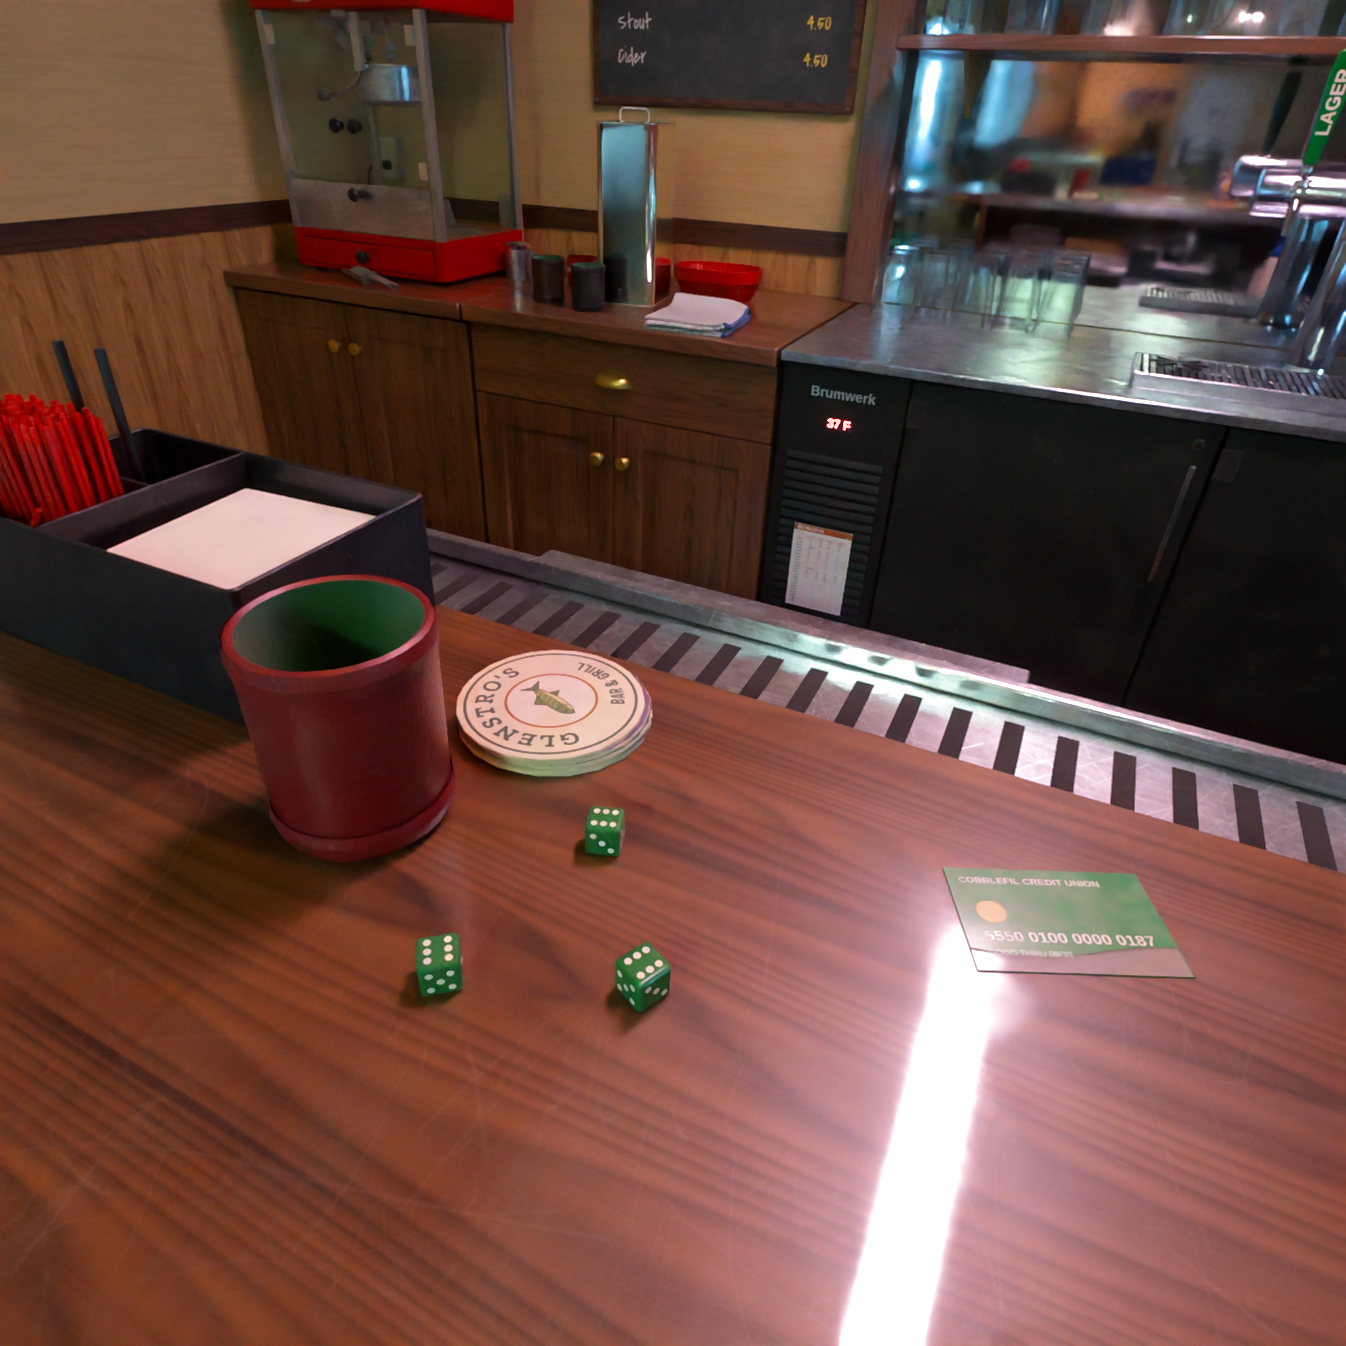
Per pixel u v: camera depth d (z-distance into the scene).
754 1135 0.281
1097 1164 0.277
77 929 0.340
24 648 0.507
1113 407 1.620
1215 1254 0.256
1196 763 0.485
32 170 1.957
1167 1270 0.252
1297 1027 0.321
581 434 2.199
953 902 0.367
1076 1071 0.304
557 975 0.330
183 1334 0.231
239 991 0.319
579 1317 0.237
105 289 2.166
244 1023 0.308
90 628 0.471
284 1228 0.253
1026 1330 0.238
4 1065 0.292
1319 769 0.460
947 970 0.338
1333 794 0.462
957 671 0.527
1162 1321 0.241
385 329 2.313
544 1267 0.247
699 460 2.087
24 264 1.991
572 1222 0.257
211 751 0.434
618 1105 0.288
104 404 2.237
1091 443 1.688
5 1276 0.241
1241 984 0.337
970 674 0.525
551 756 0.420
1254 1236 0.260
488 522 2.478
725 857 0.385
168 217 2.254
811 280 2.410
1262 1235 0.261
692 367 1.981
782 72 2.185
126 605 0.444
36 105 1.931
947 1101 0.293
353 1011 0.314
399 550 0.498
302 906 0.354
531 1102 0.288
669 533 2.226
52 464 0.471
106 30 2.018
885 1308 0.241
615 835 0.375
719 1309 0.240
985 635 1.973
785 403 1.926
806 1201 0.264
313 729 0.330
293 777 0.346
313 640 0.389
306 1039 0.304
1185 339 2.067
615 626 0.590
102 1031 0.304
